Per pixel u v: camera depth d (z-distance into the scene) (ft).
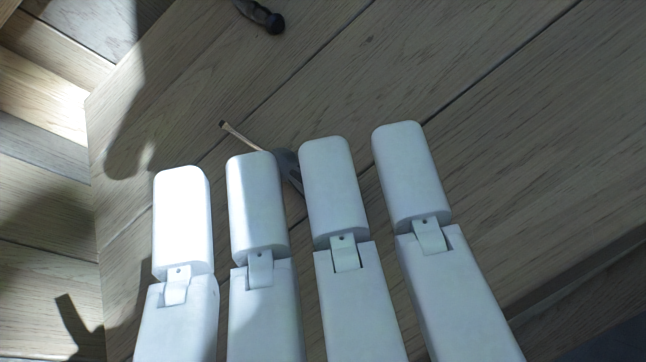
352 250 0.377
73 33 2.343
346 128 1.371
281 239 0.389
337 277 0.352
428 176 0.396
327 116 1.430
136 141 2.025
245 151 1.593
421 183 0.394
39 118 2.386
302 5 1.685
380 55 1.391
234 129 1.584
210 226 0.427
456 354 0.290
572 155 0.989
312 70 1.539
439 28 1.301
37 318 1.776
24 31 2.261
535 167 1.024
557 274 0.933
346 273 0.354
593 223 0.924
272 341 0.320
